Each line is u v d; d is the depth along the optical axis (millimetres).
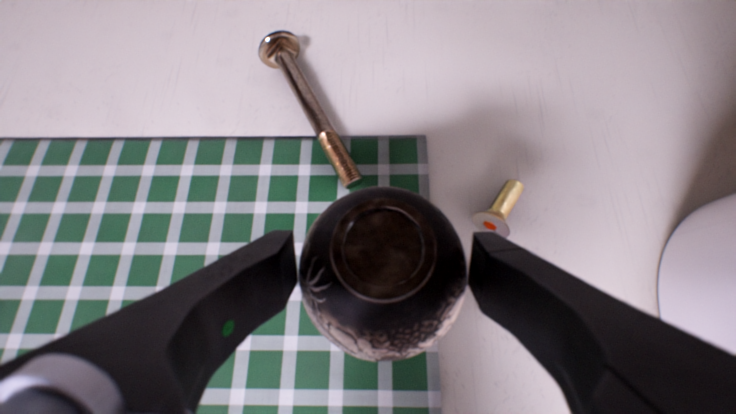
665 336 65
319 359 215
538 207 249
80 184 260
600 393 52
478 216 230
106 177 261
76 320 226
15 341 222
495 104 280
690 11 310
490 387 210
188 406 71
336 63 298
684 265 210
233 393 210
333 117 279
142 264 238
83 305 229
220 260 98
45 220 251
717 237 196
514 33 305
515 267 94
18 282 235
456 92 285
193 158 266
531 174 258
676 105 277
